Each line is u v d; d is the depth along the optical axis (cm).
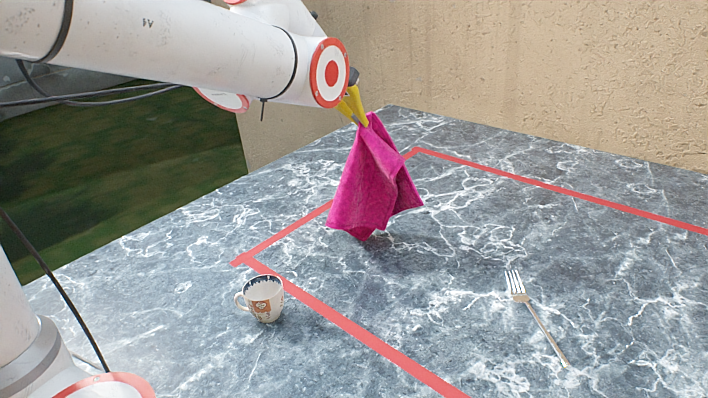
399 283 92.0
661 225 99.8
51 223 309.0
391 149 89.7
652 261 90.9
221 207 121.7
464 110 160.3
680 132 120.3
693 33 110.1
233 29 45.1
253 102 240.7
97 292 97.7
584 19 124.3
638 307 81.6
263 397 73.2
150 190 335.0
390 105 170.6
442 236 103.4
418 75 166.8
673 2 110.2
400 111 165.1
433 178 124.6
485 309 84.4
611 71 125.2
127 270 103.0
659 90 119.6
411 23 159.9
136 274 101.6
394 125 155.5
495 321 81.9
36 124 473.0
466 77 154.6
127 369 80.0
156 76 41.4
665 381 69.3
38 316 51.6
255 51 47.6
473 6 143.0
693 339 75.0
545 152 131.1
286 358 79.1
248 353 80.7
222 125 425.9
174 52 40.1
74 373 50.7
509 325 80.8
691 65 112.9
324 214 114.7
